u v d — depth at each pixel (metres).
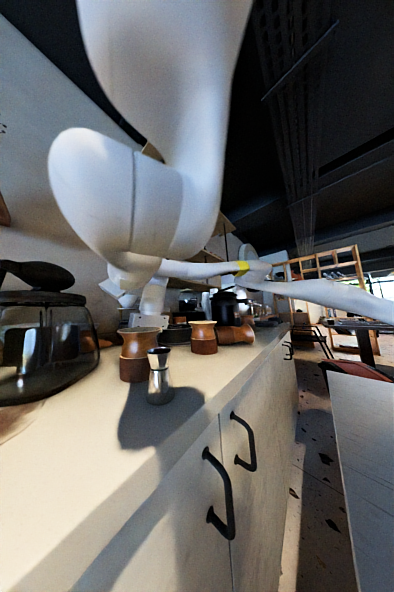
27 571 0.069
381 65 0.761
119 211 0.069
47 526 0.083
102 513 0.093
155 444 0.133
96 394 0.219
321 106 0.870
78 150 0.055
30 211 0.591
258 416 0.384
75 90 0.786
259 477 0.339
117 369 0.313
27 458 0.124
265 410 0.435
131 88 0.062
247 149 1.344
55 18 0.612
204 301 1.134
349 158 1.275
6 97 0.580
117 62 0.055
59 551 0.077
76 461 0.120
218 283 1.792
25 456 0.126
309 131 0.992
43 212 0.622
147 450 0.127
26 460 0.122
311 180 1.377
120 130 0.975
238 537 0.243
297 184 1.417
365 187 1.826
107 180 0.060
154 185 0.068
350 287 0.328
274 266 3.248
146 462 0.119
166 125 0.074
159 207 0.073
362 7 0.611
